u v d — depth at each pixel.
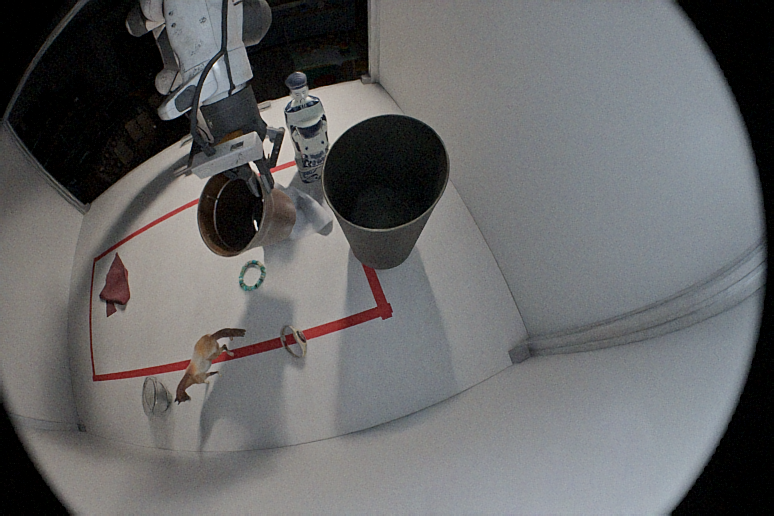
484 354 0.533
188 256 0.641
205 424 0.450
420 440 0.316
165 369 0.500
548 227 0.404
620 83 0.144
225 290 0.600
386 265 0.570
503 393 0.365
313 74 2.259
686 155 0.087
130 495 0.096
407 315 0.577
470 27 0.351
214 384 0.499
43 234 0.400
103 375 0.452
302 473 0.282
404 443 0.325
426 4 0.418
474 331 0.557
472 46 0.383
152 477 0.191
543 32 0.212
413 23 0.520
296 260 0.634
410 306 0.585
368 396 0.503
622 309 0.252
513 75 0.331
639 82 0.113
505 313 0.571
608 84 0.164
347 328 0.566
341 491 0.209
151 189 0.766
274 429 0.463
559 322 0.422
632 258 0.223
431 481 0.186
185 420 0.447
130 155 1.499
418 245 0.648
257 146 0.240
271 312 0.579
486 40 0.337
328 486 0.228
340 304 0.588
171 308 0.574
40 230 0.376
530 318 0.527
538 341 0.456
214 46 0.164
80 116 1.783
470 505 0.120
